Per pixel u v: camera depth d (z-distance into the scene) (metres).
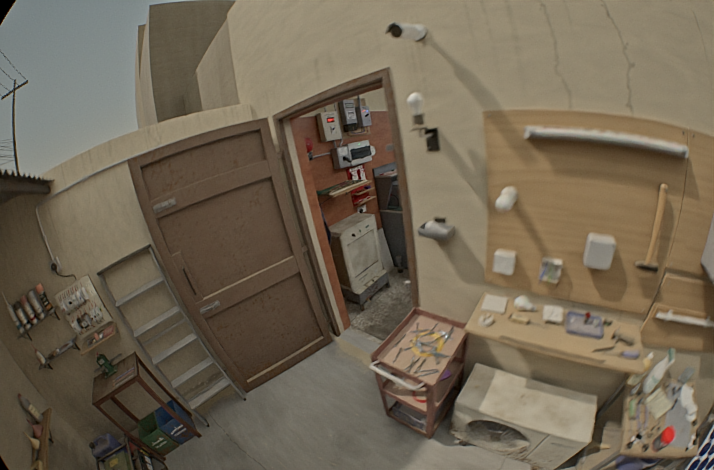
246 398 1.758
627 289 0.592
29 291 0.516
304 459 1.244
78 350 0.838
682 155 0.292
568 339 0.701
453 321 1.249
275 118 1.569
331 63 1.086
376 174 3.048
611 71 0.394
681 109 0.245
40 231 0.625
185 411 1.508
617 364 0.504
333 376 1.936
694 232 0.323
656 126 0.346
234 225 1.564
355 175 2.739
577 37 0.415
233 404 1.691
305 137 2.165
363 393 1.737
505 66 0.637
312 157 2.279
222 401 1.715
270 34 1.243
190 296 1.406
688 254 0.357
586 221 0.656
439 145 0.950
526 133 0.676
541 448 0.772
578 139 0.562
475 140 0.844
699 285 0.319
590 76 0.457
